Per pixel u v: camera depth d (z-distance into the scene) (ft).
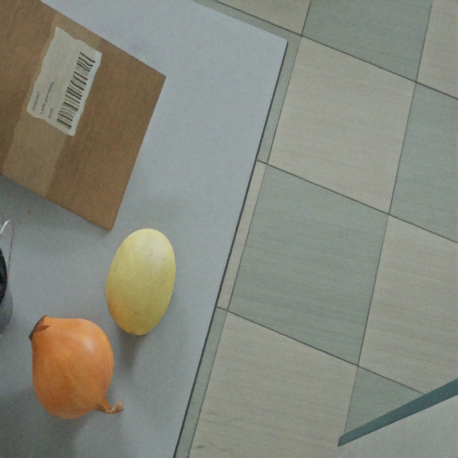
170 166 2.379
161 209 2.331
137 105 2.259
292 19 5.484
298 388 4.655
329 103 5.297
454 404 2.477
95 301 2.223
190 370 2.186
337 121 5.258
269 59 2.534
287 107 5.256
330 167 5.143
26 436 2.087
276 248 4.926
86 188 2.273
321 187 5.093
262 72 2.516
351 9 5.561
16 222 2.275
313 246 4.954
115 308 2.077
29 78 2.160
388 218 5.069
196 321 2.232
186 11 2.562
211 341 4.694
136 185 2.348
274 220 4.986
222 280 2.288
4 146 2.202
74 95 2.192
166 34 2.526
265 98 2.486
